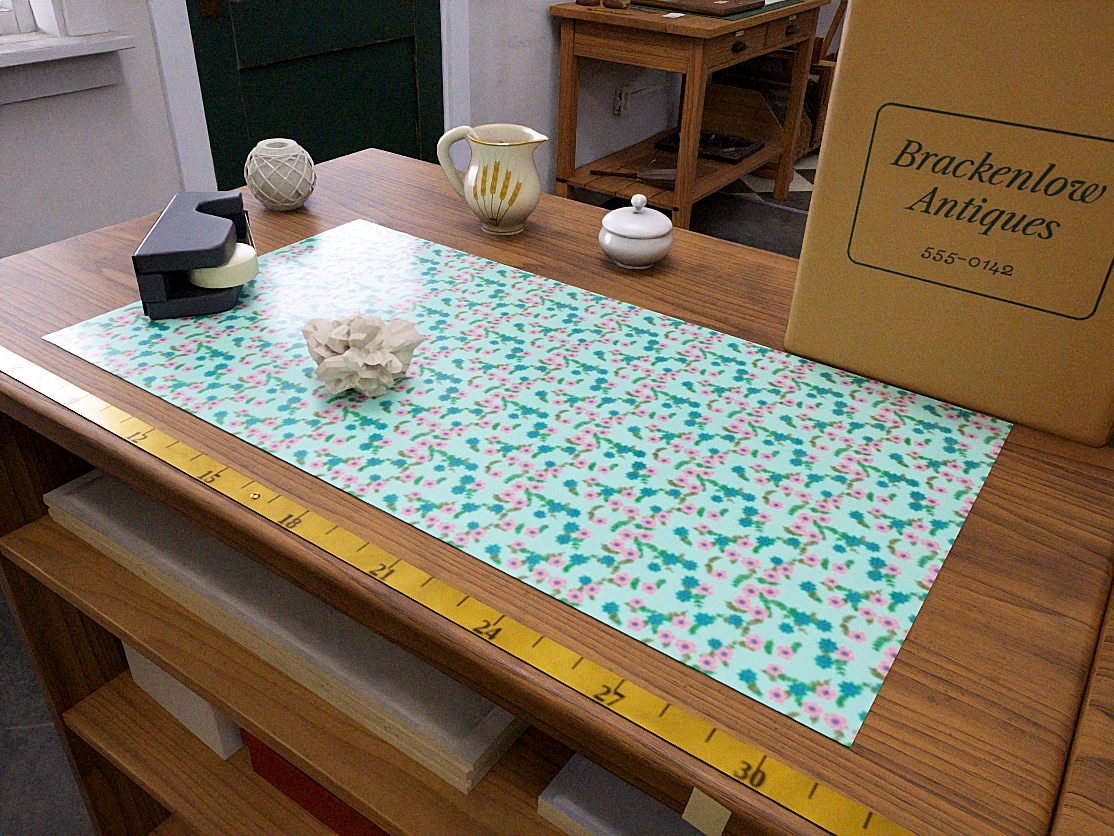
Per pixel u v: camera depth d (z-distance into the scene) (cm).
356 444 63.3
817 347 75.6
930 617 51.2
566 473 61.3
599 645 48.5
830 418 68.5
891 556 55.3
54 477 96.0
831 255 71.6
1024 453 65.6
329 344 66.1
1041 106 59.4
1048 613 51.8
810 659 48.1
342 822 93.0
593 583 52.4
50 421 65.8
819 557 55.0
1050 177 60.8
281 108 236.8
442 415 66.9
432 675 75.3
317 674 76.2
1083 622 51.3
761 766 42.3
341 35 243.6
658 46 297.2
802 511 58.8
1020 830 40.2
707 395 70.7
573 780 68.9
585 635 49.1
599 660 47.6
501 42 297.7
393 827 68.2
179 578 84.0
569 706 45.2
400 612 50.3
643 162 358.2
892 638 49.6
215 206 86.5
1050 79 58.5
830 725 44.5
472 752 69.2
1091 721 45.6
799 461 63.5
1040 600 52.7
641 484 60.6
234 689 77.8
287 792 98.0
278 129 238.1
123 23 194.5
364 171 114.2
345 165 116.0
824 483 61.4
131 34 196.7
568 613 50.4
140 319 78.0
